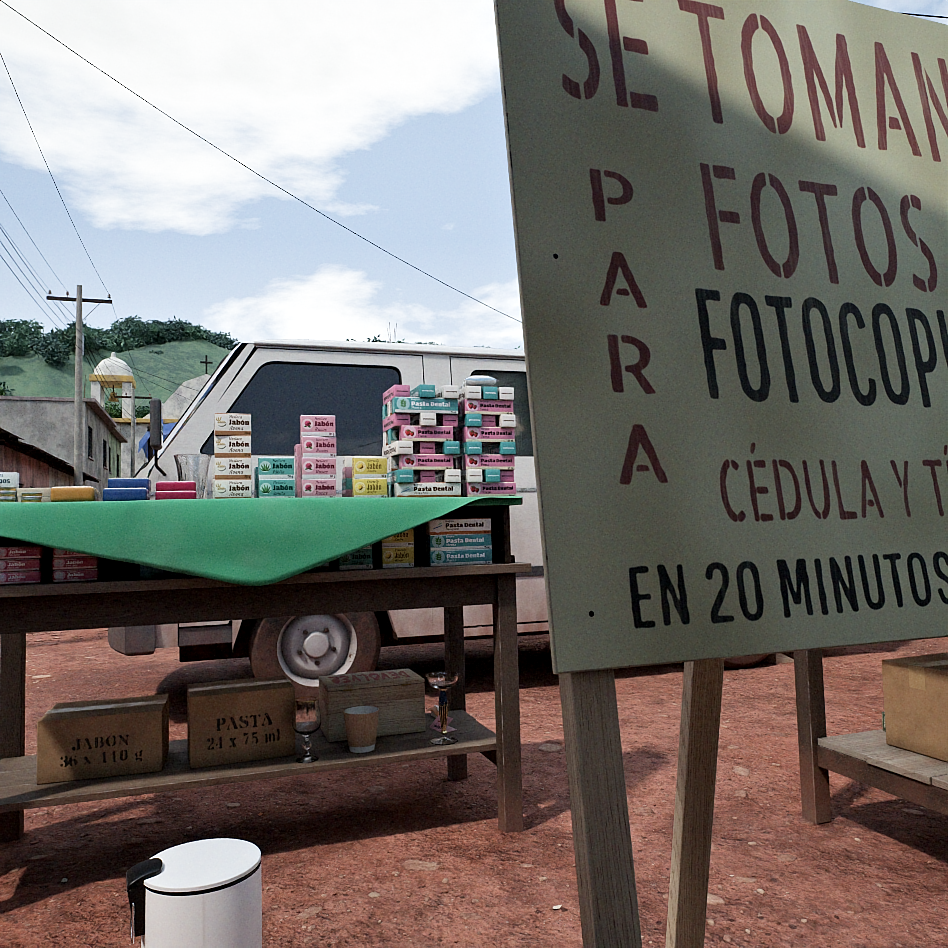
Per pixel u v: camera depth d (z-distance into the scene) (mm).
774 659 4613
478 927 1687
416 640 4184
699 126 867
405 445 2152
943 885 1825
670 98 862
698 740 1052
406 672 2528
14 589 1809
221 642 3564
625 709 3607
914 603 822
